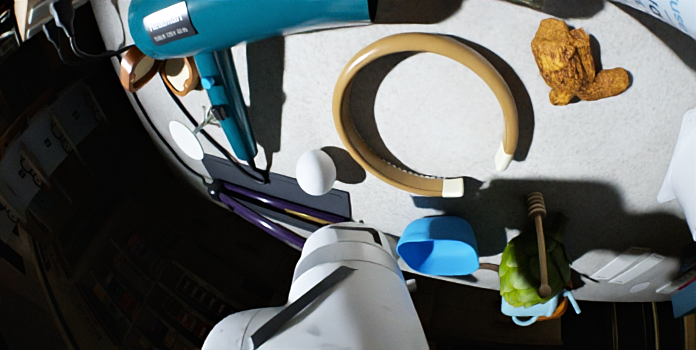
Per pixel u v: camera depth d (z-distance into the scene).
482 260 0.331
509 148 0.162
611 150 0.141
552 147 0.169
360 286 0.107
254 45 0.197
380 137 0.231
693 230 0.067
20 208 0.253
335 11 0.111
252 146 0.265
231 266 1.616
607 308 1.263
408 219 0.312
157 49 0.129
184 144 0.248
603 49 0.098
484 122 0.181
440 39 0.131
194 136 0.227
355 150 0.221
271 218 0.454
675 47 0.055
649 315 1.053
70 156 1.506
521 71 0.140
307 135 0.261
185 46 0.129
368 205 0.317
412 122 0.207
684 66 0.056
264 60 0.207
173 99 0.287
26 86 0.579
